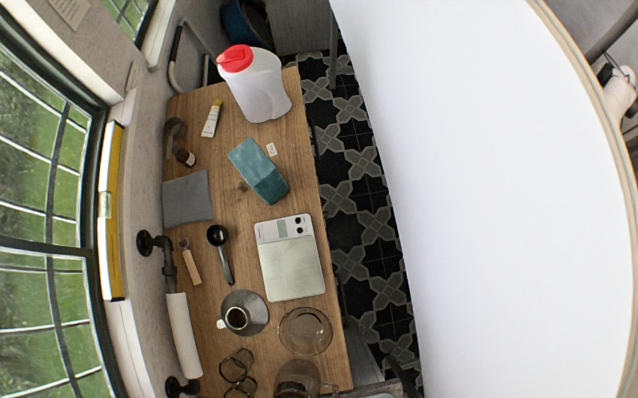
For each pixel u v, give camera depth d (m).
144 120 0.639
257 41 1.584
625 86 0.332
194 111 0.770
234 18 1.456
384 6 0.475
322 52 1.883
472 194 0.347
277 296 0.621
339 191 1.629
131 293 0.436
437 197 0.470
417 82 0.445
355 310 1.466
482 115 0.284
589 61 1.014
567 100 0.146
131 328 0.412
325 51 1.885
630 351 0.071
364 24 0.644
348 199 1.617
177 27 0.826
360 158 1.675
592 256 0.138
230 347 0.610
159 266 0.626
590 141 0.131
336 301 0.639
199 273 0.657
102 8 0.376
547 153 0.188
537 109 0.188
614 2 0.462
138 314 0.437
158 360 0.486
